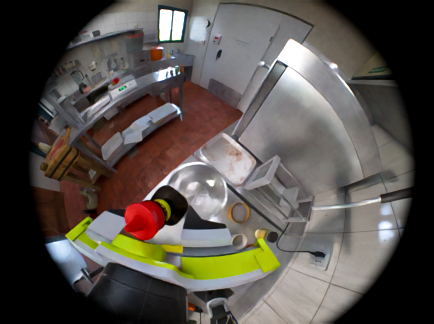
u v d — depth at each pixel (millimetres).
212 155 465
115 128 1155
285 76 178
